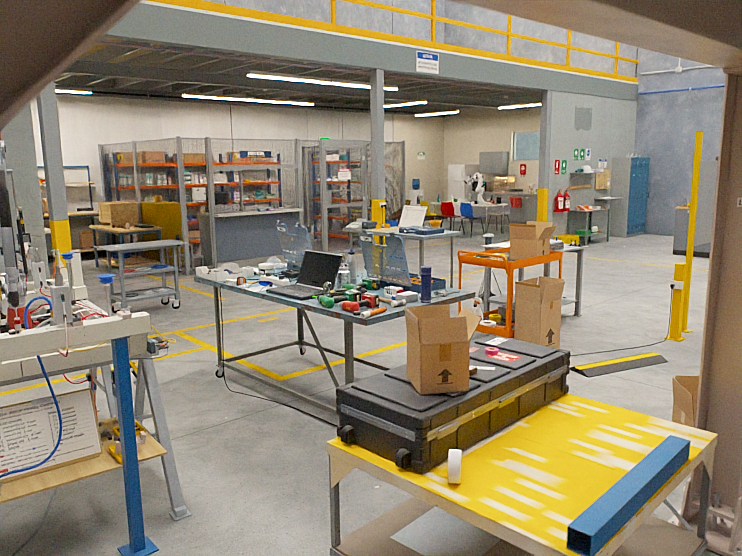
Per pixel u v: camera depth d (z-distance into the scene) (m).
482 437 2.474
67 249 6.391
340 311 3.735
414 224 8.114
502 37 16.798
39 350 2.414
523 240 5.848
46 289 3.750
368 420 2.378
